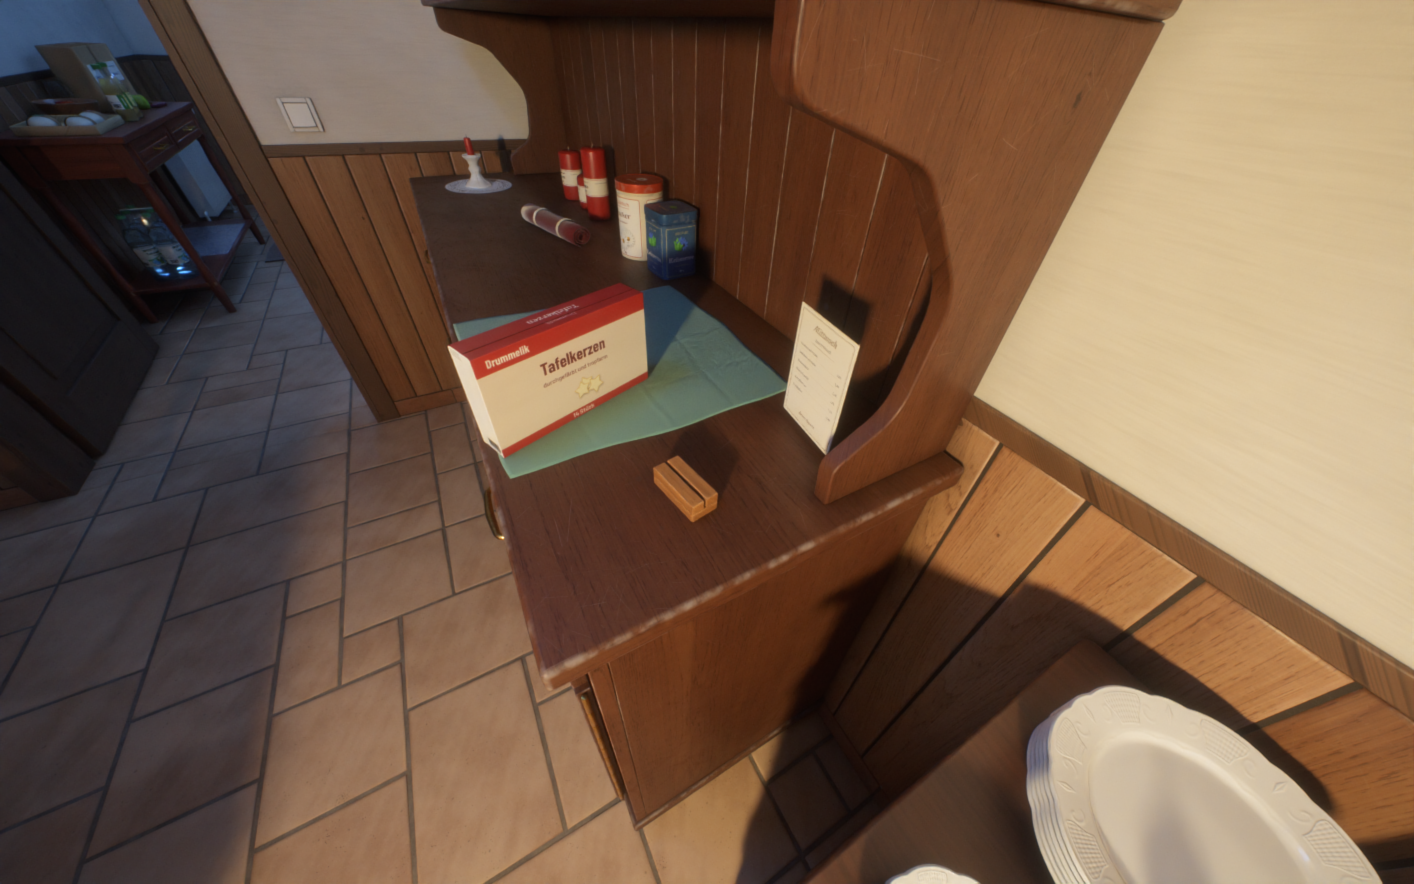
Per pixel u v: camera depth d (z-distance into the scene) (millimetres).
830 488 478
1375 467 299
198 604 1288
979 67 257
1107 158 370
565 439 553
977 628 627
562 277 916
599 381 586
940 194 301
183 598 1299
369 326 1691
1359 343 290
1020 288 428
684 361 702
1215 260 334
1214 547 379
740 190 769
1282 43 283
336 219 1470
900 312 559
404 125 1424
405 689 1156
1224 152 316
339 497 1600
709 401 627
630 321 581
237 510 1536
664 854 948
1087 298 409
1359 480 306
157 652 1187
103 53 2452
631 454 541
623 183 911
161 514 1507
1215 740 371
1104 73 311
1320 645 340
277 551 1427
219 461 1695
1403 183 261
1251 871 319
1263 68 292
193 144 3300
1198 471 378
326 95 1307
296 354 2249
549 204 1291
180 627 1238
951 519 610
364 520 1533
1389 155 263
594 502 483
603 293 567
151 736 1051
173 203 2947
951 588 645
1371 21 256
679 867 934
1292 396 321
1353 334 291
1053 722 370
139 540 1430
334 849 926
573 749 1077
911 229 513
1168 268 357
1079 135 337
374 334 1715
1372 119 264
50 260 1768
